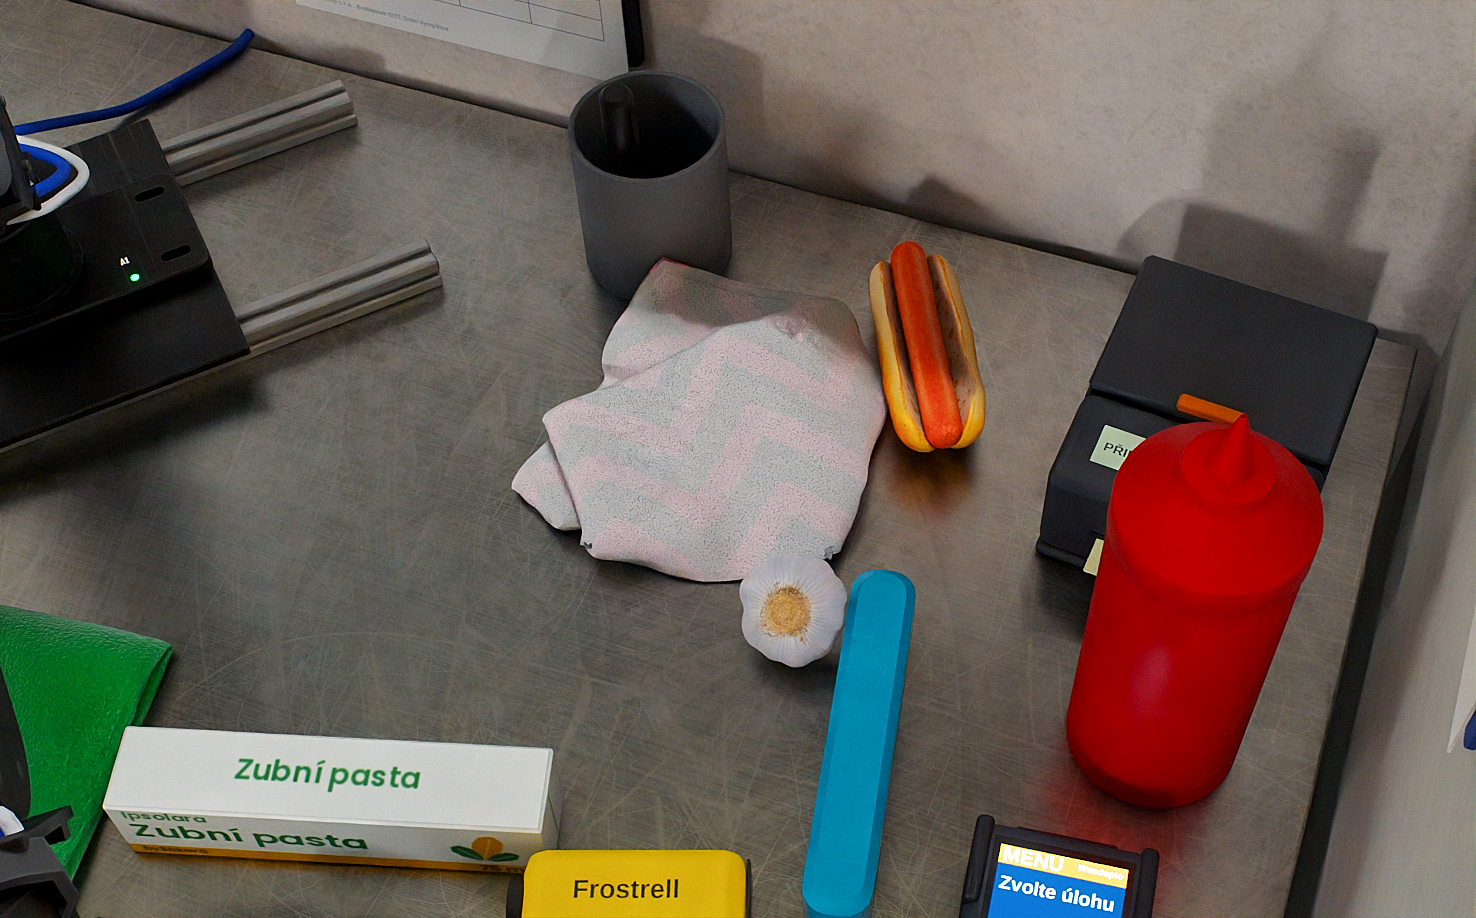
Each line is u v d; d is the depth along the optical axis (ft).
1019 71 3.199
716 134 3.311
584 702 2.971
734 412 3.137
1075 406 3.267
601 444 3.132
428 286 3.438
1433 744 2.084
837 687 2.857
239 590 3.103
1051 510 2.989
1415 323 3.324
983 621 3.033
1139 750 2.711
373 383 3.335
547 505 3.144
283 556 3.138
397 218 3.552
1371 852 2.331
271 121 3.609
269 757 2.761
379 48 3.741
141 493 3.216
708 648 3.019
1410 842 2.042
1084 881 2.675
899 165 3.478
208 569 3.127
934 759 2.899
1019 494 3.168
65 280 3.298
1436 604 2.407
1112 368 3.037
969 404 3.133
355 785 2.733
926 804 2.858
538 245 3.505
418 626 3.056
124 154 3.543
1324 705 2.933
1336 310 3.368
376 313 3.424
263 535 3.162
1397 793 2.255
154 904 2.800
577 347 3.368
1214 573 2.344
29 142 3.475
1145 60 3.085
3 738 1.977
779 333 3.178
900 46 3.251
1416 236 3.169
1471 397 2.684
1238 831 2.820
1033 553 3.102
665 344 3.266
